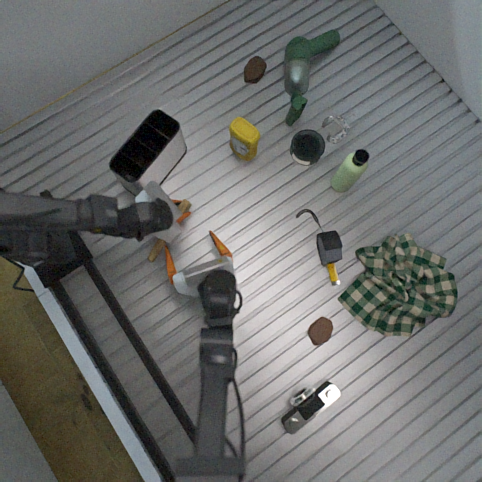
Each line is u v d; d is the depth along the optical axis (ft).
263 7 3.760
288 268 3.204
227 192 3.372
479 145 3.438
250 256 3.219
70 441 5.243
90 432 5.267
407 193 3.341
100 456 5.208
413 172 3.381
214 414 1.927
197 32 3.690
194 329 3.095
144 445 2.858
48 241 2.848
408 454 2.919
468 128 3.513
